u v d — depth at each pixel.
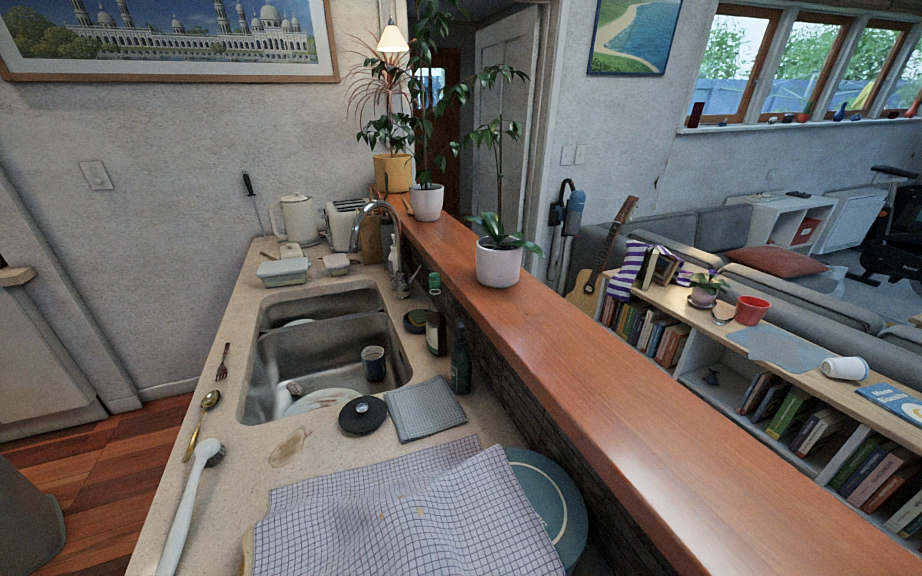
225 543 0.541
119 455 1.711
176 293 1.828
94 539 1.377
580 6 1.872
